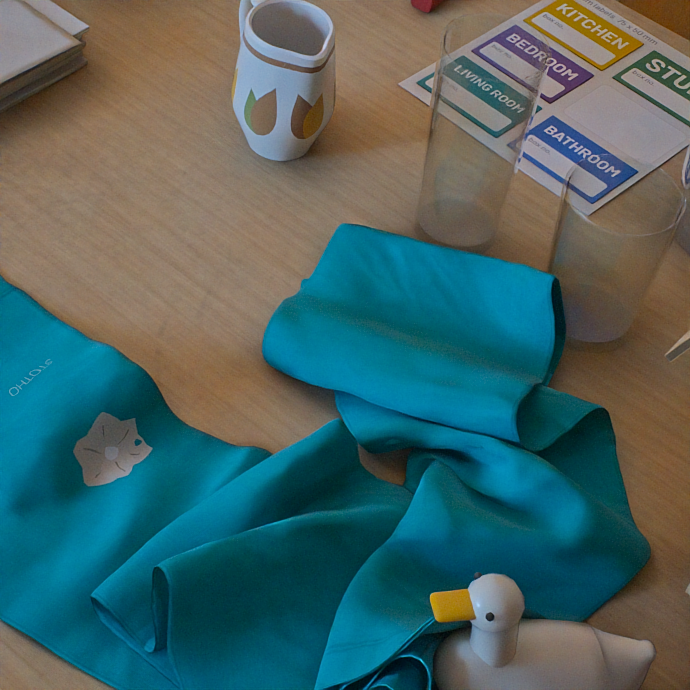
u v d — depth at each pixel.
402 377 0.865
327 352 0.885
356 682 0.756
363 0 1.161
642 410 0.917
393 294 0.946
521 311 0.923
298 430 0.879
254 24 0.995
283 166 1.028
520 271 0.927
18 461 0.823
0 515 0.814
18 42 1.037
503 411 0.833
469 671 0.730
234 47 1.107
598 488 0.870
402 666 0.741
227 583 0.760
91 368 0.853
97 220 0.975
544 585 0.817
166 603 0.761
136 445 0.854
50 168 1.002
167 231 0.975
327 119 1.011
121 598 0.769
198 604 0.754
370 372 0.871
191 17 1.124
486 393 0.844
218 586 0.757
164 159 1.020
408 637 0.720
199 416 0.878
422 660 0.721
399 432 0.850
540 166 1.052
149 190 0.998
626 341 0.954
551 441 0.860
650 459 0.893
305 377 0.885
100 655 0.767
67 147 1.017
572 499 0.818
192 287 0.945
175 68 1.084
